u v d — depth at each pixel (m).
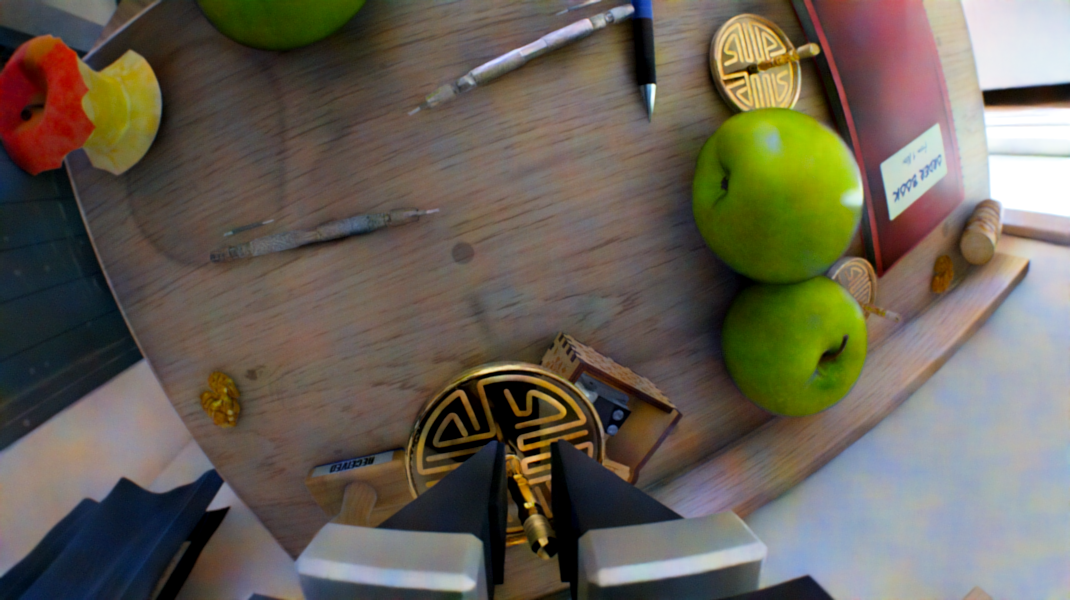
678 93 0.185
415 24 0.159
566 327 0.202
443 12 0.160
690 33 0.179
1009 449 0.134
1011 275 0.224
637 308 0.206
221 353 0.176
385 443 0.201
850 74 0.184
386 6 0.155
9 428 0.325
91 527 0.215
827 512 0.178
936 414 0.189
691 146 0.192
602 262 0.198
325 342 0.185
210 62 0.145
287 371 0.184
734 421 0.237
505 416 0.112
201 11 0.100
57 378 0.452
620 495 0.068
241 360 0.179
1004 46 0.641
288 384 0.186
